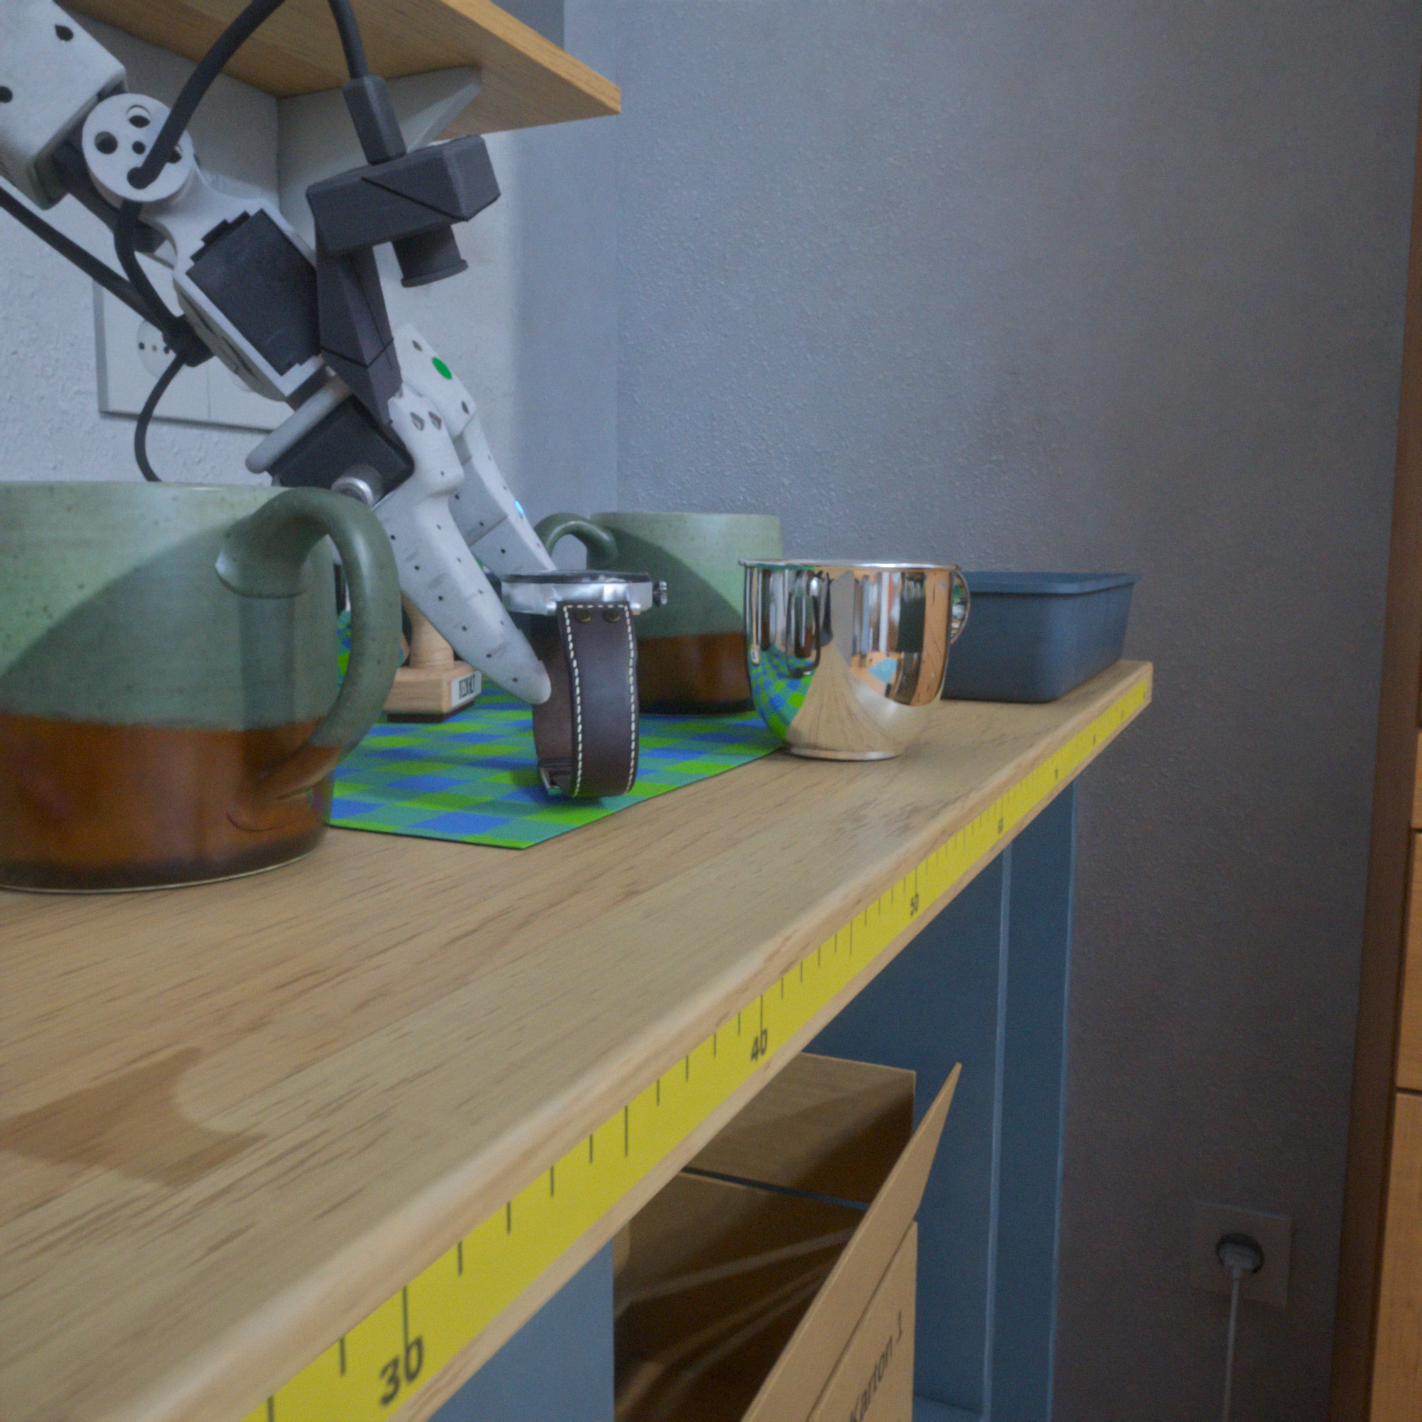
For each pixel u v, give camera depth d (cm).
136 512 25.3
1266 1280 115.5
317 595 28.6
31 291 72.4
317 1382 12.6
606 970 21.9
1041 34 112.9
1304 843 111.3
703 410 130.1
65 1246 13.2
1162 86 109.4
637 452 133.6
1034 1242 85.4
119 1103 16.6
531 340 118.9
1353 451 106.4
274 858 28.1
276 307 31.8
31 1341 11.6
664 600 36.8
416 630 52.3
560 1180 16.7
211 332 33.1
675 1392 71.8
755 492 128.7
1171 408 111.9
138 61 78.0
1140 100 110.2
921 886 32.4
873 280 121.5
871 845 31.1
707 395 129.7
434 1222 14.3
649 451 133.1
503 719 52.0
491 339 113.1
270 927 24.2
